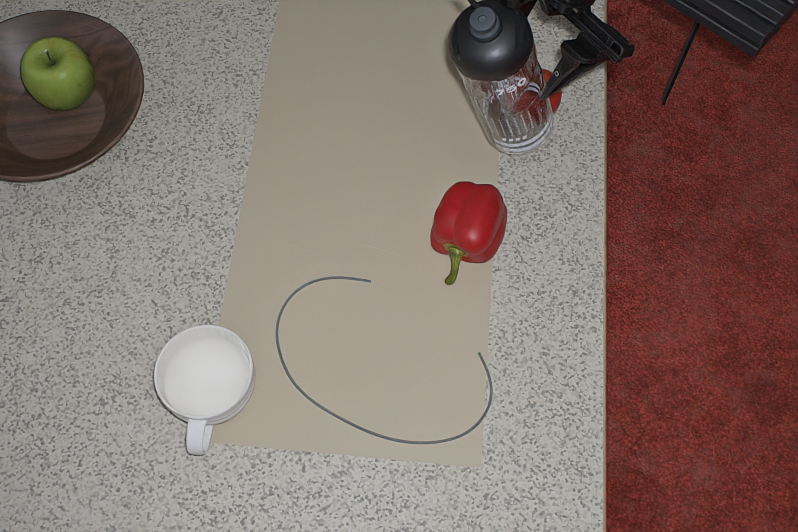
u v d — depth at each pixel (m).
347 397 0.947
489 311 0.986
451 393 0.949
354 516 0.898
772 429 1.692
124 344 0.970
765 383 1.728
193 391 0.939
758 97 1.992
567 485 0.911
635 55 2.037
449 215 0.959
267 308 0.987
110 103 1.070
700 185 1.902
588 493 0.908
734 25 1.106
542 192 1.047
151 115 1.088
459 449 0.925
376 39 1.134
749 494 1.643
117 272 1.005
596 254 1.015
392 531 0.892
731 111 1.977
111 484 0.910
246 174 1.055
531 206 1.039
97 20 1.065
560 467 0.918
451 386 0.952
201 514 0.898
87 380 0.954
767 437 1.686
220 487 0.909
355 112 1.090
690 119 1.969
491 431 0.933
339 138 1.075
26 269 1.006
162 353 0.899
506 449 0.925
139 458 0.921
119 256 1.012
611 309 1.789
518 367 0.961
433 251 1.015
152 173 1.056
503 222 0.983
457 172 1.056
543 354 0.967
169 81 1.108
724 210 1.878
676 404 1.711
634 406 1.709
